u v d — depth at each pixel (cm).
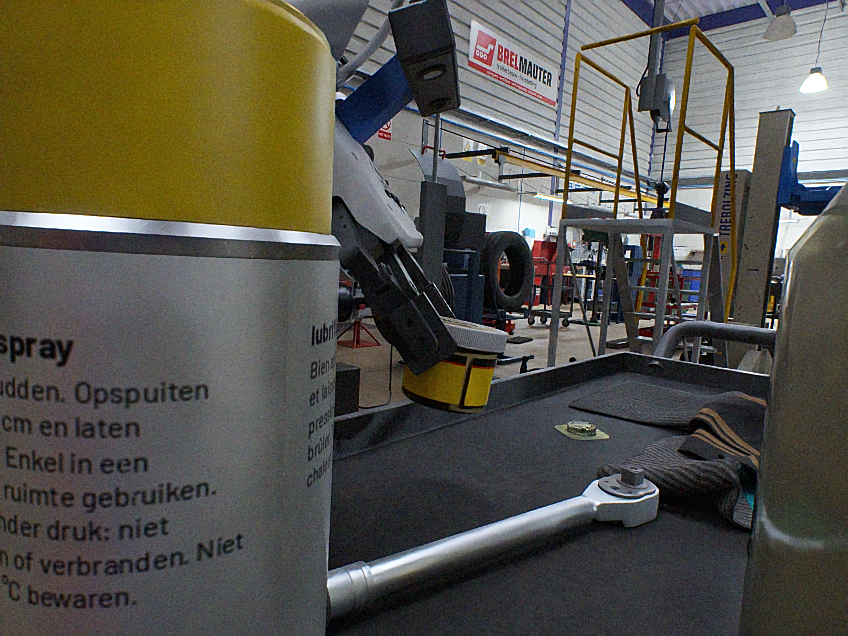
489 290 513.2
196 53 8.0
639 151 1596.6
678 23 292.5
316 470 10.6
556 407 57.6
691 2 1480.1
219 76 8.2
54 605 8.3
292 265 9.3
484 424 50.4
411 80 30.5
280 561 9.8
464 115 1009.1
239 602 9.3
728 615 24.9
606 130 1425.9
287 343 9.4
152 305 8.0
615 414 55.1
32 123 7.7
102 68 7.6
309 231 9.9
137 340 8.0
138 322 7.9
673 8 1525.9
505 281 1105.7
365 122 32.8
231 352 8.6
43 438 8.0
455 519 32.1
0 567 8.5
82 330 7.8
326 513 11.4
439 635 22.4
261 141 8.7
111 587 8.3
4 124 7.8
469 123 1017.0
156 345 8.1
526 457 42.7
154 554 8.4
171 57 7.8
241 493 9.0
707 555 29.8
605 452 44.8
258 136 8.7
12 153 7.9
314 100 9.7
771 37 975.0
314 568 10.9
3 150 7.9
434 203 353.8
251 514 9.2
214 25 8.1
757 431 47.3
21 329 7.9
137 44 7.7
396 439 45.1
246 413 8.9
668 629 23.6
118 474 8.1
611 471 37.0
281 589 10.0
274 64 8.8
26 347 7.9
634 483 33.7
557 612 24.3
